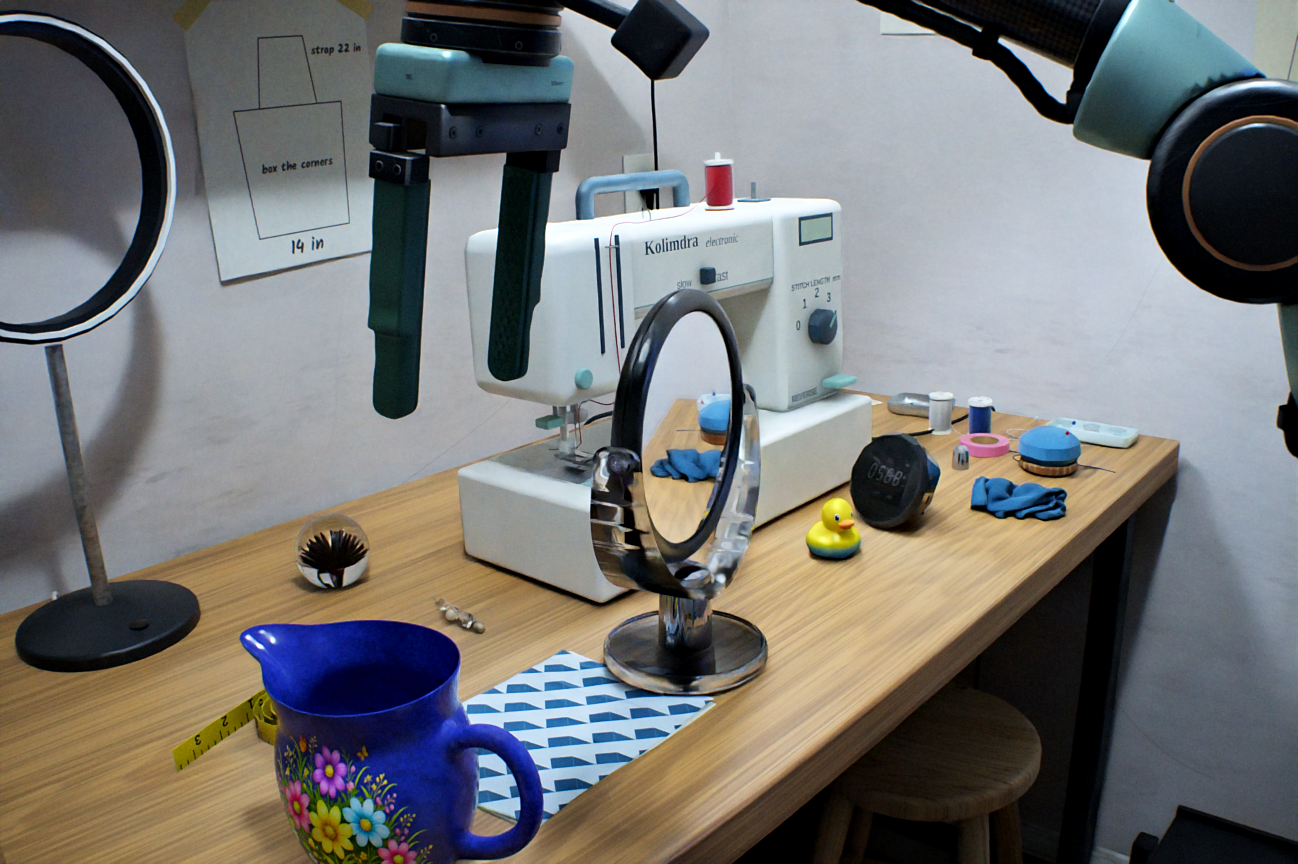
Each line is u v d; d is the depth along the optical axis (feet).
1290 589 3.651
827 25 4.451
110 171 2.891
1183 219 0.920
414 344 1.392
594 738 2.104
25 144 2.698
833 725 2.107
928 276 4.421
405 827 1.538
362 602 2.794
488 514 2.918
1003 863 4.052
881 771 3.566
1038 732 4.533
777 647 2.448
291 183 3.324
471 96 1.288
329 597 2.832
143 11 2.875
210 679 2.394
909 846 5.116
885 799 3.431
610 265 2.677
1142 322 3.838
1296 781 3.762
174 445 3.172
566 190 4.218
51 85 2.722
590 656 2.454
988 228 4.184
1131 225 3.781
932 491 3.088
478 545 2.986
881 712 2.221
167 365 3.118
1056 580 2.925
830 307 3.440
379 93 1.308
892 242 4.500
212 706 2.271
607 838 1.794
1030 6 0.979
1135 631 4.122
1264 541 3.686
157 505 3.156
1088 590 4.232
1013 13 0.993
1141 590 4.069
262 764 2.045
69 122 2.778
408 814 1.535
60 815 1.863
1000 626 2.654
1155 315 3.797
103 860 1.736
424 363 3.839
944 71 4.143
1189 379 3.761
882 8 1.078
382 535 3.270
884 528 3.105
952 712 3.906
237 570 3.035
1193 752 4.042
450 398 3.951
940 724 3.835
